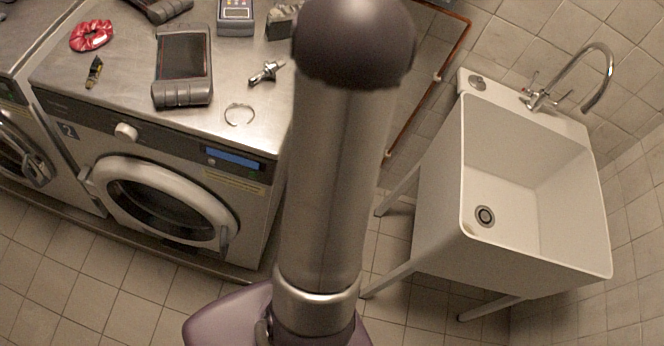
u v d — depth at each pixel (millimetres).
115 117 679
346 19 237
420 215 1145
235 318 546
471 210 1235
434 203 1042
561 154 1156
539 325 1432
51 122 767
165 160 793
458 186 891
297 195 330
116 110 660
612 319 1045
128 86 674
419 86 1249
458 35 1035
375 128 288
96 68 664
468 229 1194
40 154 924
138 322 1308
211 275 1461
